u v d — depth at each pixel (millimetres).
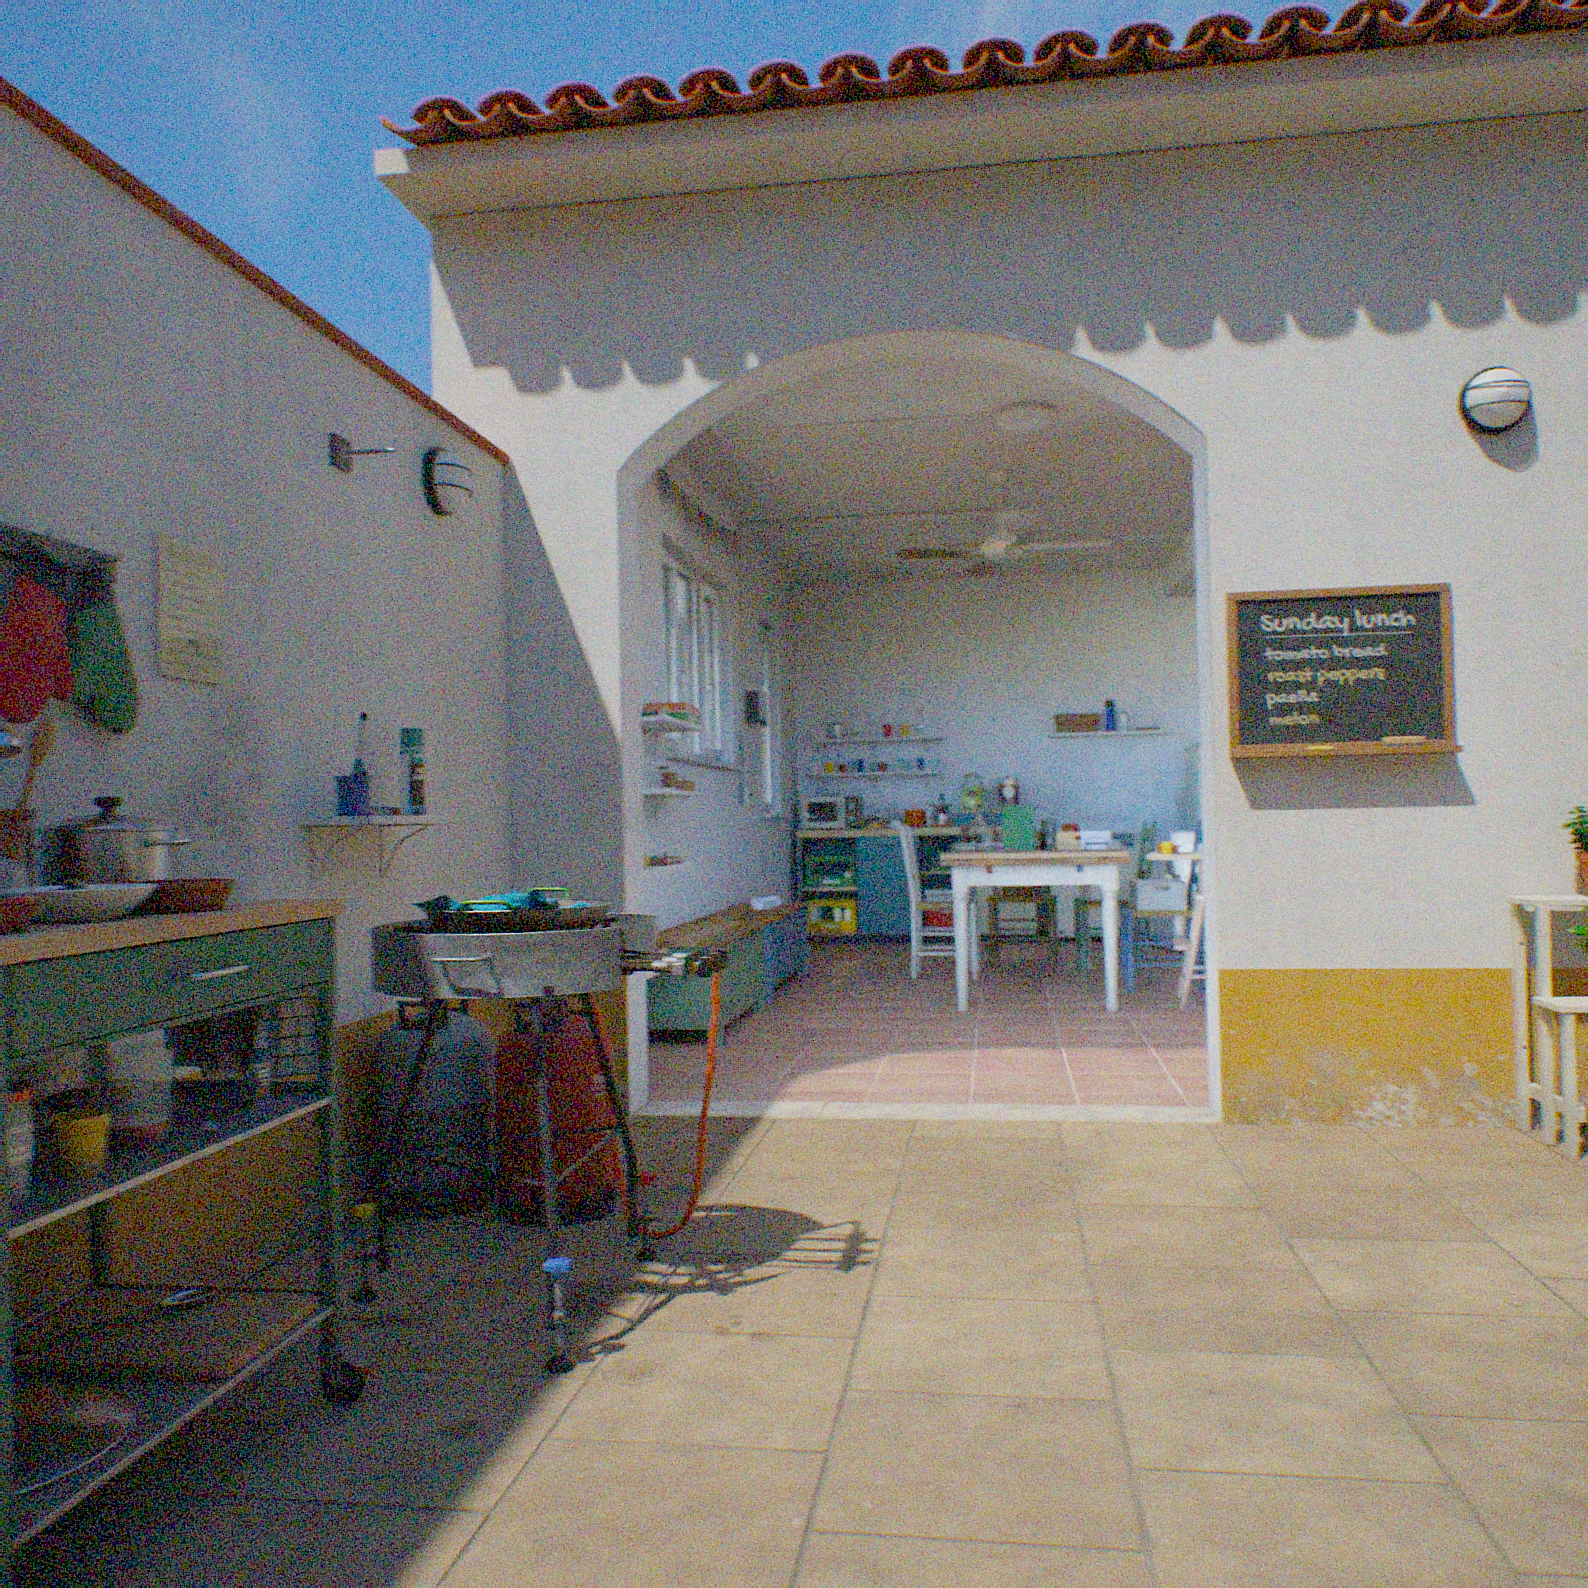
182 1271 2631
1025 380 5991
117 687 2408
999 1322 2524
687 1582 1678
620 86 4019
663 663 6606
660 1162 3771
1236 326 4128
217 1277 2747
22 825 1974
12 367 2226
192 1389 1888
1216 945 4127
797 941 7956
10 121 2235
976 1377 2277
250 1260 2869
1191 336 4148
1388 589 4033
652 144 4105
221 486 2826
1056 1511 1832
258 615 2958
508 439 4477
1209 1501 1850
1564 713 3972
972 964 7936
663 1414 2159
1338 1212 3171
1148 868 7738
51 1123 1712
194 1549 1780
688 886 7034
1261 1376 2258
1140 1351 2374
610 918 2878
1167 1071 4962
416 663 3766
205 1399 1854
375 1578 1702
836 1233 3089
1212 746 4127
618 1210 3311
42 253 2304
